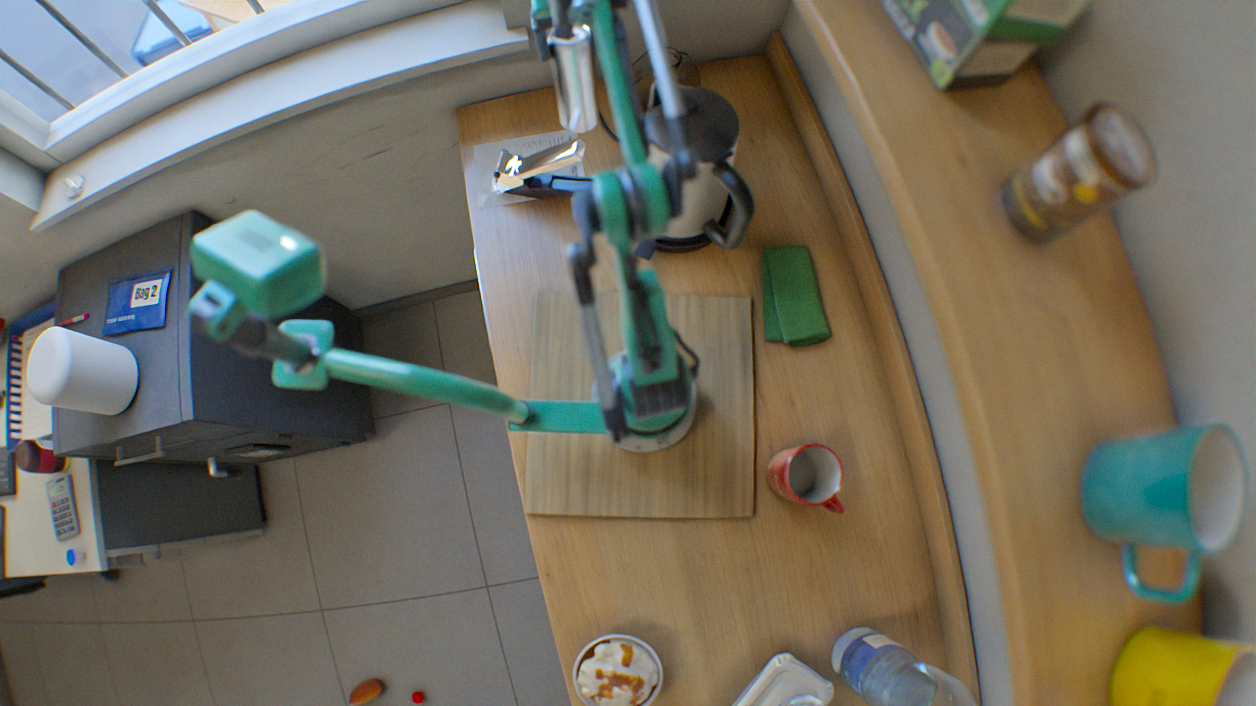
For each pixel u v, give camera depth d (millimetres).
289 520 1578
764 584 709
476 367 1687
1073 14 249
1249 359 227
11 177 605
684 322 776
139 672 1432
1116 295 318
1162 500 212
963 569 652
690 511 721
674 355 500
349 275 1400
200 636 1480
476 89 840
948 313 316
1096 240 327
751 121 862
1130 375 305
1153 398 301
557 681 1484
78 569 835
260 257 330
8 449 827
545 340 771
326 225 1119
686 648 691
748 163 844
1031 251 324
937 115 346
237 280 319
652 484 729
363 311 1658
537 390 756
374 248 1293
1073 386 303
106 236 843
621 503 724
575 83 633
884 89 350
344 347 1523
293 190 954
